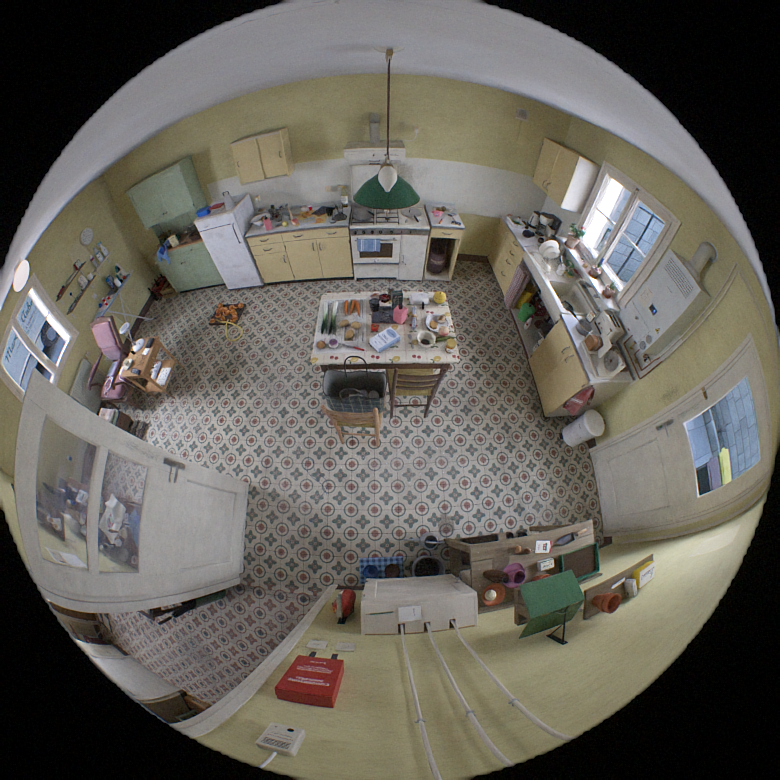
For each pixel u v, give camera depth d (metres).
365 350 1.908
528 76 0.468
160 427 2.362
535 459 2.255
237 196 2.452
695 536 0.686
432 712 0.322
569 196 1.860
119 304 2.620
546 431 2.386
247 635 1.472
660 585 0.508
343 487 2.160
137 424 2.315
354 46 0.389
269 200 2.681
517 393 2.590
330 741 0.188
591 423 1.979
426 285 3.340
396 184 1.027
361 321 2.041
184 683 0.946
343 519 2.031
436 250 3.194
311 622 0.982
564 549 1.211
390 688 0.465
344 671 0.565
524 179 2.381
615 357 1.550
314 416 2.466
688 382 1.078
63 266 1.346
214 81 0.406
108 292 2.348
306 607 1.661
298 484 2.161
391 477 2.204
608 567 1.124
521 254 2.580
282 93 1.472
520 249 2.582
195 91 0.425
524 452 2.291
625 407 1.788
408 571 1.830
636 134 0.431
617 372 1.596
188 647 1.268
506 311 3.151
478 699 0.347
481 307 3.168
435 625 0.905
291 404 2.522
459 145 2.124
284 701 0.339
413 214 2.700
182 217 2.583
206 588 1.267
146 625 1.258
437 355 1.893
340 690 0.444
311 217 2.661
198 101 0.713
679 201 0.714
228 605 1.594
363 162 2.360
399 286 3.322
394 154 1.961
